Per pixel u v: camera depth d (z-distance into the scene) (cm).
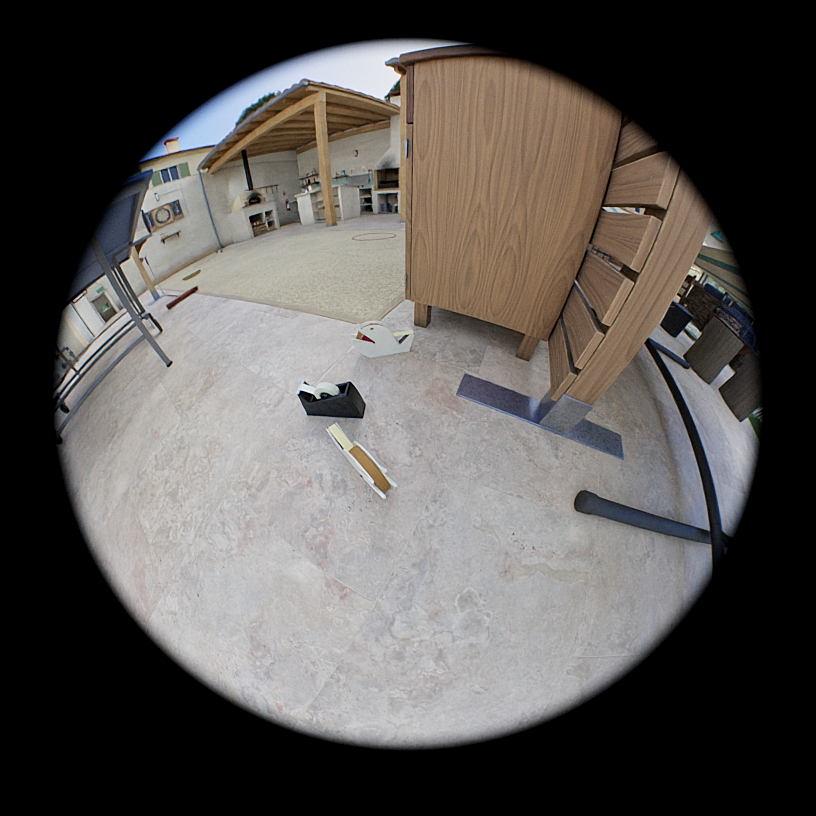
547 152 22.7
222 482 37.7
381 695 14.2
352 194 383.7
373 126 338.1
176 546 25.3
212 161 227.0
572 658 14.6
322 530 34.2
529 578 27.6
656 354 63.4
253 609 21.9
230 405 52.6
